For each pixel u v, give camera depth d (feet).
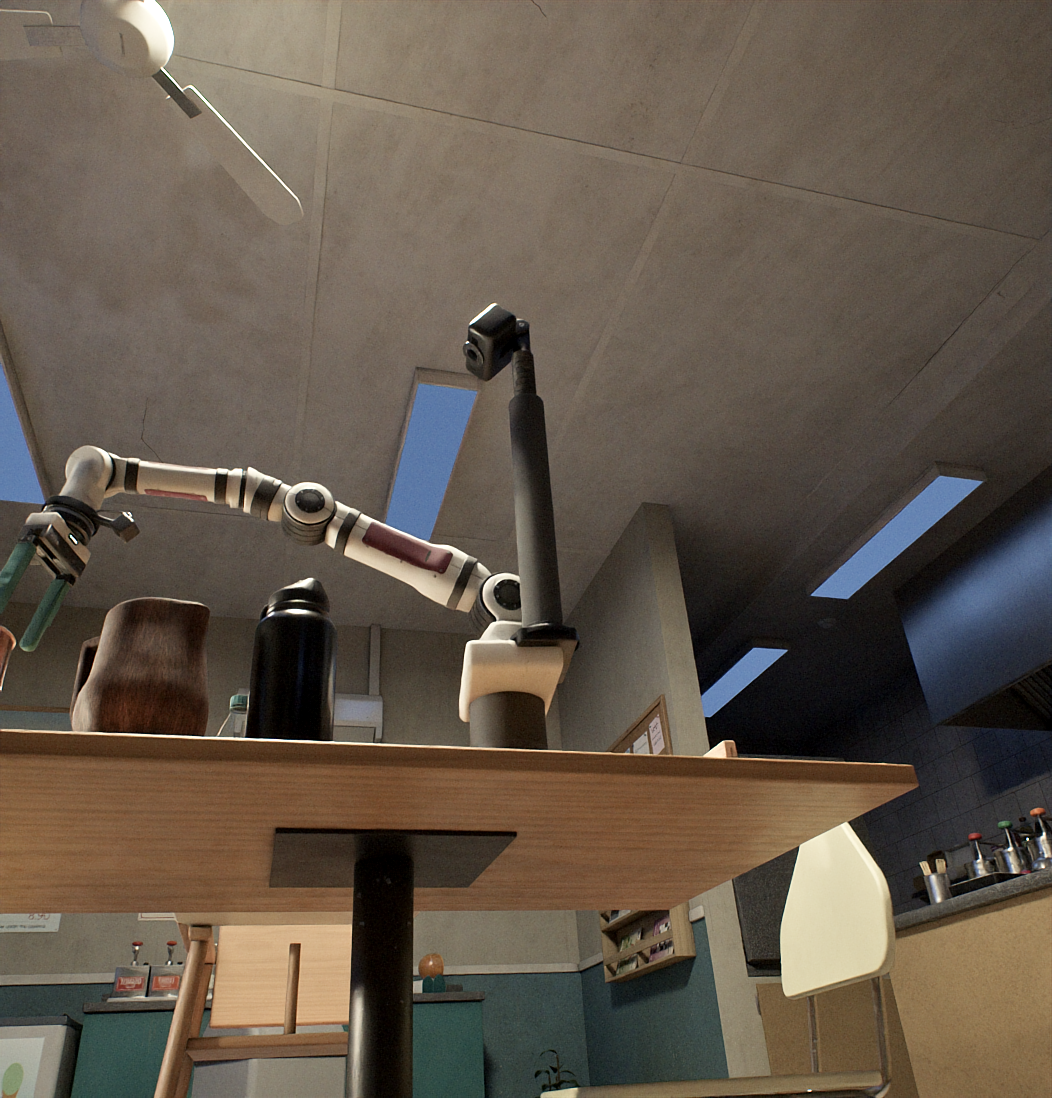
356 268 10.983
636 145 9.761
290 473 14.402
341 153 9.660
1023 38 8.975
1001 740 18.698
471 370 4.579
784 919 4.922
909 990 8.910
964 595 16.134
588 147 9.730
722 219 10.647
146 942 15.078
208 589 17.393
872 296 11.813
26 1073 12.040
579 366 12.651
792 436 14.261
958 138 9.893
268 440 13.675
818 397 13.487
